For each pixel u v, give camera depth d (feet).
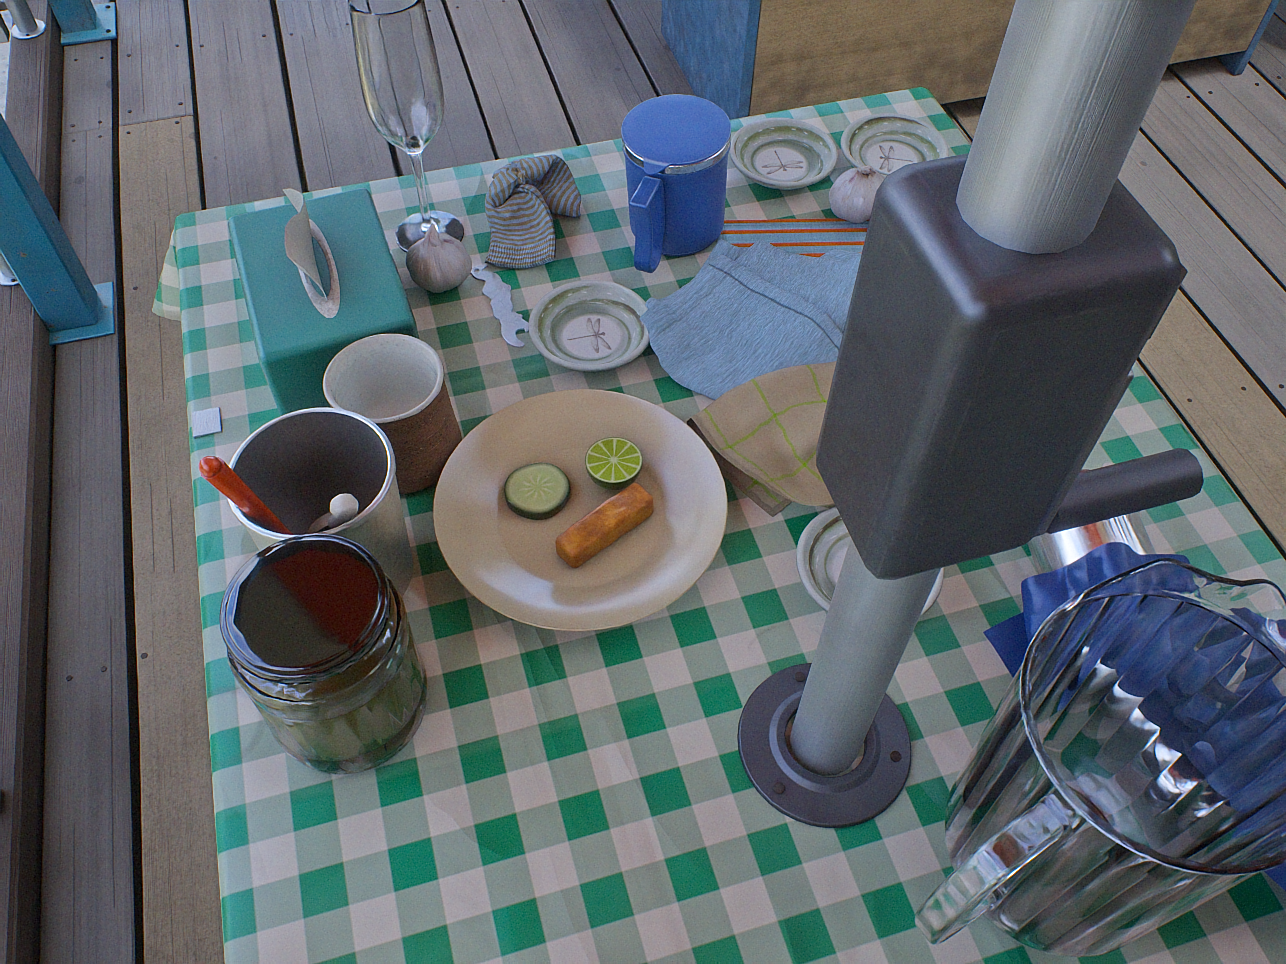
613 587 2.340
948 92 7.106
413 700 2.041
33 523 5.190
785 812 2.076
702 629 2.316
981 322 1.028
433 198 3.128
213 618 2.313
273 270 2.587
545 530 2.437
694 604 2.352
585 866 2.018
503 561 2.374
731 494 2.526
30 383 5.658
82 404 5.800
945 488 1.244
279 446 2.190
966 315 1.030
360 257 2.619
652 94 7.524
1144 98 0.921
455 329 2.824
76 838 4.441
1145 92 0.915
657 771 2.129
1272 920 1.981
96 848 4.419
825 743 2.016
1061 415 1.190
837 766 2.098
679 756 2.148
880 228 1.139
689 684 2.240
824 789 2.092
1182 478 1.630
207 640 2.285
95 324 6.112
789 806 2.079
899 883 2.011
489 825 2.060
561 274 2.953
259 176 6.941
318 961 1.914
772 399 2.583
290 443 2.204
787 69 6.593
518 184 3.023
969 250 1.045
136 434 5.678
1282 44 8.013
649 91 7.544
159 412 5.768
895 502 1.280
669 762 2.140
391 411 2.619
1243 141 7.339
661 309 2.736
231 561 2.397
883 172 3.192
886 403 1.224
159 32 7.877
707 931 1.954
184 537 5.306
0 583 4.948
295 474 2.269
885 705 2.205
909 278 1.101
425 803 2.084
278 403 2.545
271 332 2.468
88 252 6.493
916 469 1.214
